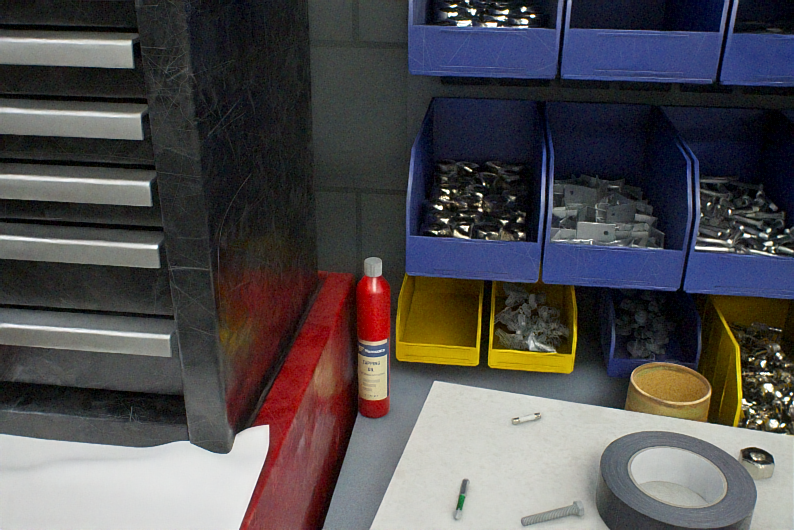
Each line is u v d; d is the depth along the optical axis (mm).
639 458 717
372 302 887
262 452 630
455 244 821
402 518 690
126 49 514
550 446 785
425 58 748
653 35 712
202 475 598
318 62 1060
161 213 557
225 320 608
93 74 549
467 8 856
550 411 840
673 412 854
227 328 614
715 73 720
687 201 783
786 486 733
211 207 563
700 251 816
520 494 720
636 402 880
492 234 835
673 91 1005
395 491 722
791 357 1062
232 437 642
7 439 658
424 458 766
